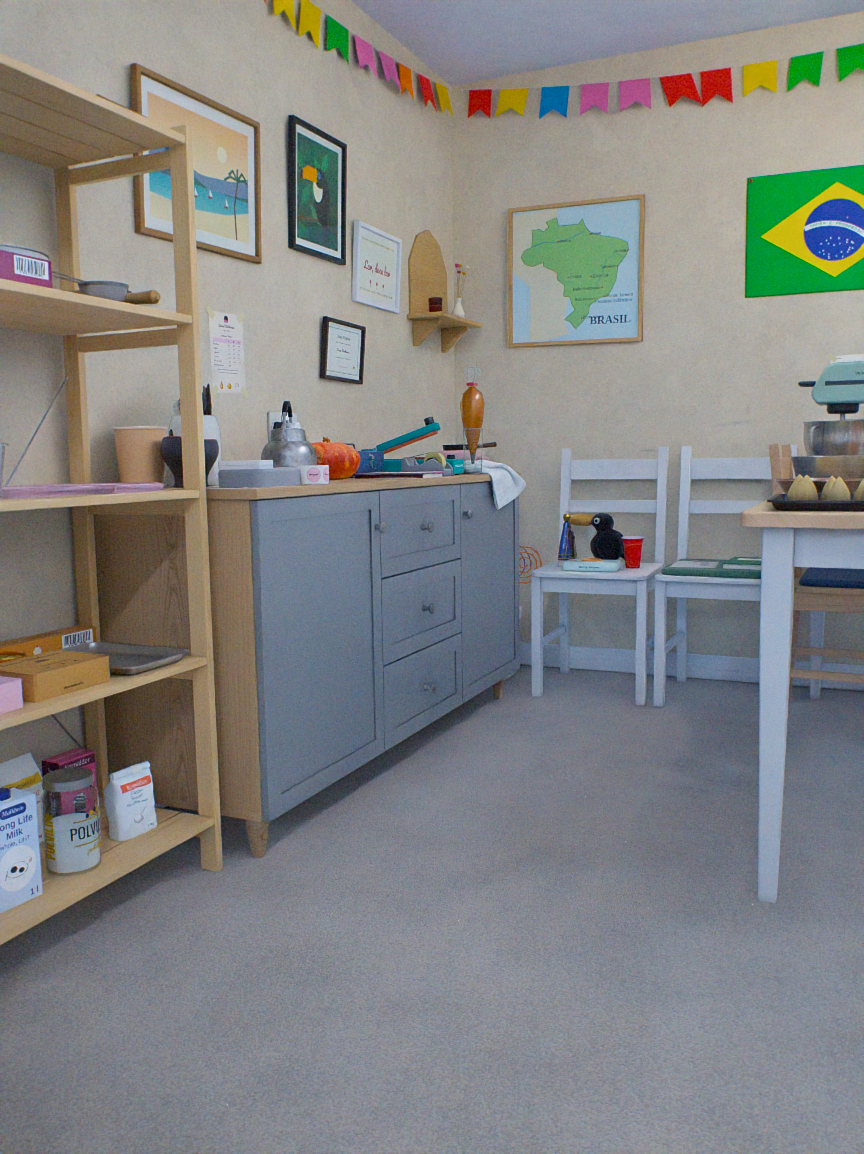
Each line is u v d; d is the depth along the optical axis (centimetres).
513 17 322.1
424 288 363.8
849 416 335.7
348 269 313.5
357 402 322.3
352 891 191.5
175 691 207.8
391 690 251.3
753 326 345.5
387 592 247.2
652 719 312.5
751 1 311.9
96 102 162.5
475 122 379.7
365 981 158.2
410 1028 144.8
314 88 290.6
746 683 359.0
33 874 163.0
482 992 154.4
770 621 176.6
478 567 305.4
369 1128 123.0
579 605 384.9
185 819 198.9
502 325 384.8
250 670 198.8
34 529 199.4
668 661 371.6
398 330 347.8
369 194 324.4
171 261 234.9
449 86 380.6
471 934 173.4
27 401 196.4
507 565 329.8
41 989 156.7
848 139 325.6
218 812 200.9
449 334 380.0
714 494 358.0
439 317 351.4
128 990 156.3
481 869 200.9
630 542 339.9
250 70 261.0
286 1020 147.4
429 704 274.8
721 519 358.0
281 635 204.0
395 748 285.8
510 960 164.2
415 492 260.2
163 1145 120.3
